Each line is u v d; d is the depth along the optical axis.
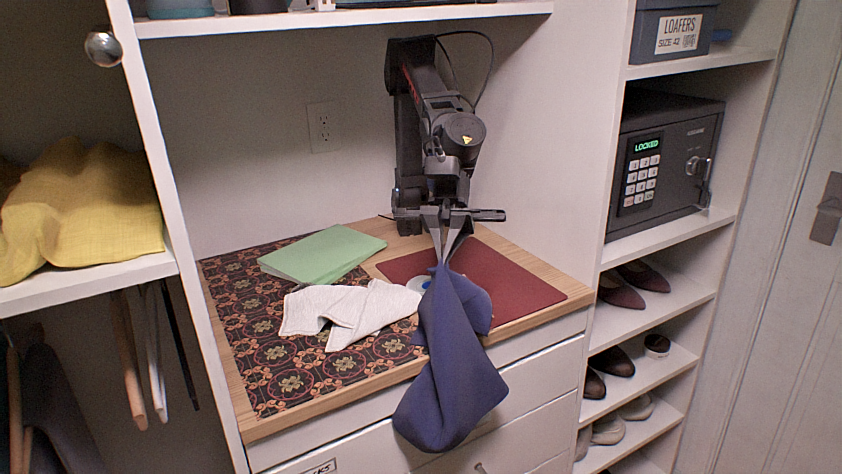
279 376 0.771
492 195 1.184
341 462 0.807
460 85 1.189
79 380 1.100
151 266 0.555
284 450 0.740
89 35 0.461
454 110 0.789
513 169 1.092
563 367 1.021
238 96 1.051
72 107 0.917
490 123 1.123
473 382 0.785
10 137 0.888
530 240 1.100
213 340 0.621
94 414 1.144
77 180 0.757
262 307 0.946
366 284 1.009
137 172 0.825
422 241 1.178
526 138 1.030
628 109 1.022
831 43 0.939
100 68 0.917
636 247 1.018
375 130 1.233
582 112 0.884
